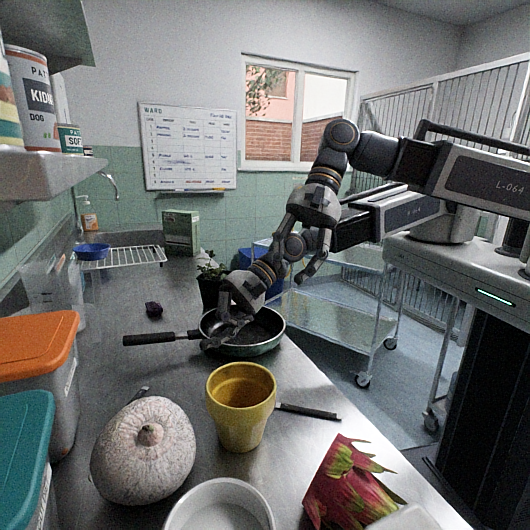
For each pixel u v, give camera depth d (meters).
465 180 0.510
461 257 0.716
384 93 2.763
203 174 2.656
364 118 3.129
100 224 2.472
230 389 0.494
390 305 3.045
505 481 0.873
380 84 3.084
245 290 0.588
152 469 0.342
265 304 2.454
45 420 0.287
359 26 2.819
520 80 2.865
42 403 0.306
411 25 3.022
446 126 0.522
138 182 2.488
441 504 0.388
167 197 2.611
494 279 0.616
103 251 1.189
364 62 2.945
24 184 0.143
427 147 0.510
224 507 0.372
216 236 2.887
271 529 0.319
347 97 3.060
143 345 0.705
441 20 3.124
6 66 0.201
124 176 2.436
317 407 0.537
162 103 2.387
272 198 2.996
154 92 2.344
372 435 0.484
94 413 0.514
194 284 1.061
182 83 2.399
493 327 0.872
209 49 2.402
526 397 0.795
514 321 0.582
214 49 2.415
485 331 0.896
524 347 0.793
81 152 0.601
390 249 0.925
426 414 1.601
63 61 0.968
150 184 2.515
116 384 0.582
